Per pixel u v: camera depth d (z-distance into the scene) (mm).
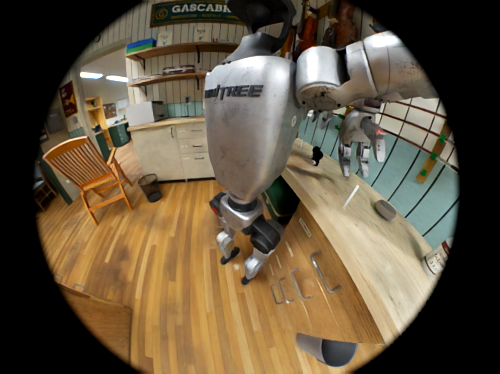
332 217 237
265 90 135
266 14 98
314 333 230
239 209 357
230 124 199
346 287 183
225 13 643
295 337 441
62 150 347
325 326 201
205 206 1370
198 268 820
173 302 574
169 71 846
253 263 553
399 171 259
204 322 510
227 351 373
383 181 328
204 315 549
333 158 590
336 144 554
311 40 370
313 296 284
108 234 829
